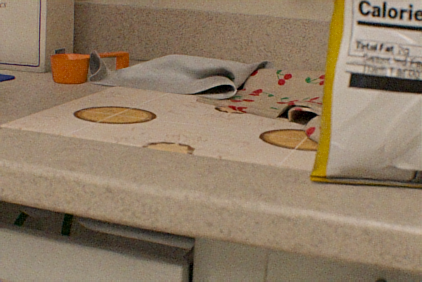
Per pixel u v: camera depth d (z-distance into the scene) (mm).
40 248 671
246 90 953
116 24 1210
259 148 684
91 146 664
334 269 581
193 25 1167
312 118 829
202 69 985
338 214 523
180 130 736
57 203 594
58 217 776
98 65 1017
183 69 1016
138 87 951
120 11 1203
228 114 824
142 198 566
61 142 672
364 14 562
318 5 1116
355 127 576
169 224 564
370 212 527
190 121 779
